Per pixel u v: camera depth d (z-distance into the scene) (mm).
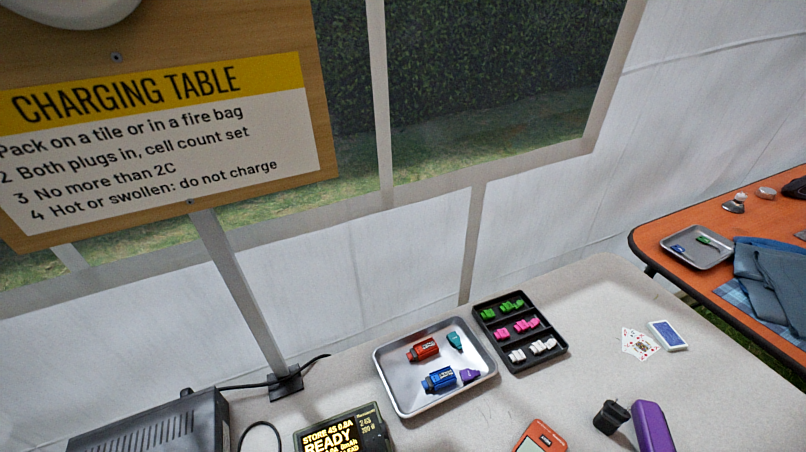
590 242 936
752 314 689
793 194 965
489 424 559
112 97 283
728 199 983
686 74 680
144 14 261
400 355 654
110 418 629
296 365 647
